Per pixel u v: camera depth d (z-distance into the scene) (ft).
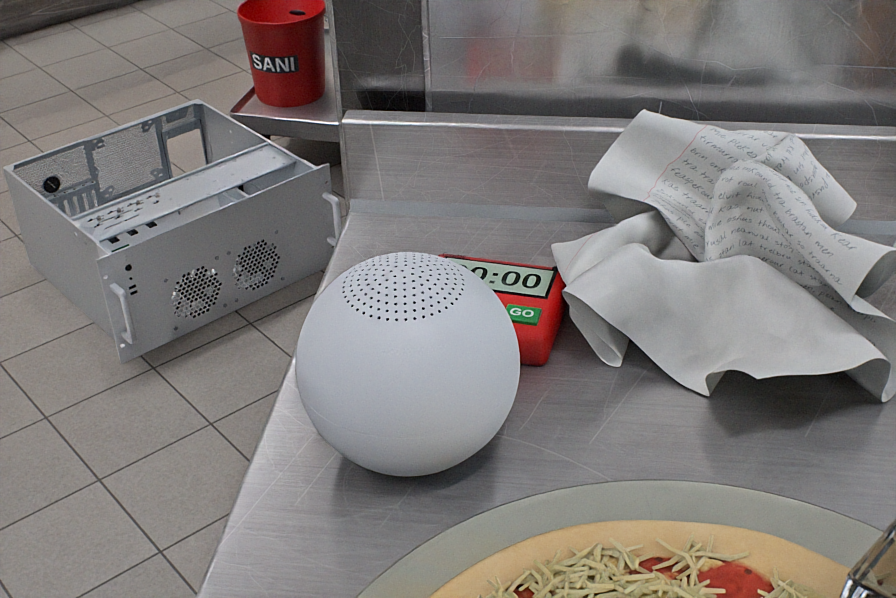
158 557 5.576
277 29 8.050
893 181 2.193
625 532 1.581
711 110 2.269
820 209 2.037
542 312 1.945
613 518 1.620
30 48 10.774
